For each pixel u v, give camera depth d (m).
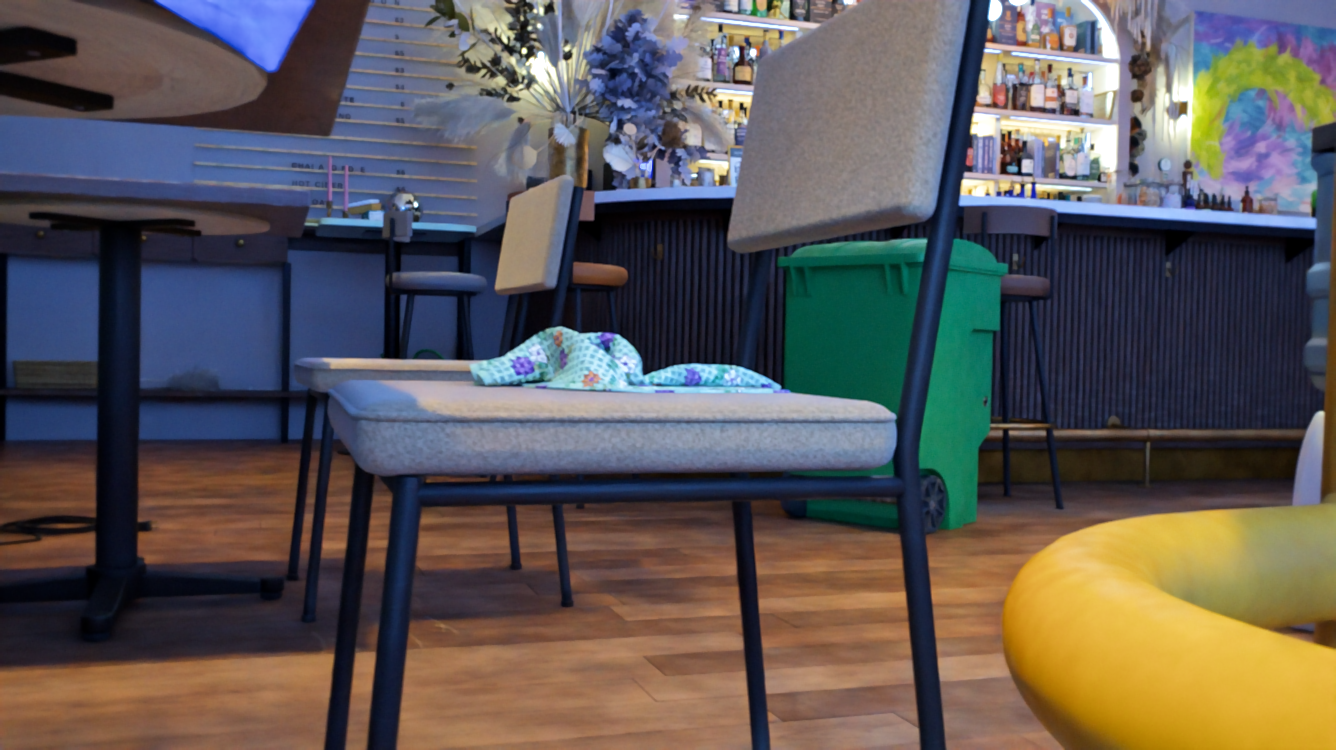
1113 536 0.668
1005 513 3.849
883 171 1.005
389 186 6.197
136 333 2.246
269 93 1.097
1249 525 0.771
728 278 4.549
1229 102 7.767
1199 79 7.690
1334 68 8.025
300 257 6.072
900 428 0.975
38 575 2.525
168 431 5.903
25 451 5.148
